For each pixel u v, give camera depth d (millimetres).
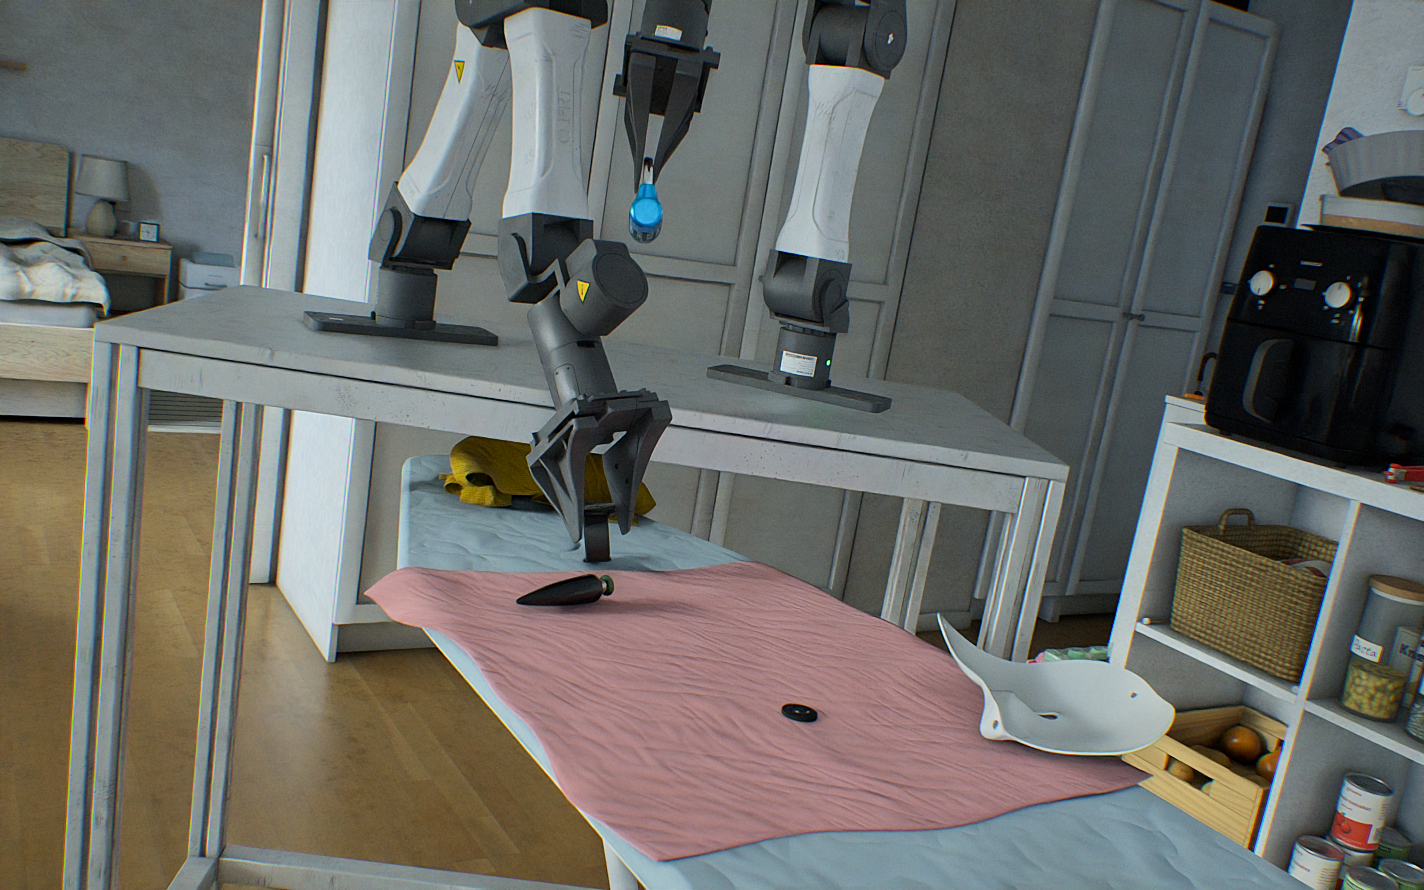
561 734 775
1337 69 2465
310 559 3157
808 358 1360
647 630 982
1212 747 2598
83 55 6218
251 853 1716
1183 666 2477
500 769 2609
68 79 6213
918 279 3576
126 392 1153
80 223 6403
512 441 1278
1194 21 3815
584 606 1012
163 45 6378
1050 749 852
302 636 3130
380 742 2643
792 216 1337
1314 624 2108
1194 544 2289
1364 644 2023
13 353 4545
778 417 1214
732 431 1181
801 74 3193
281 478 3412
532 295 1125
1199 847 764
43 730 2472
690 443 1184
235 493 1592
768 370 1542
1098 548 4246
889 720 880
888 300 3518
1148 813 800
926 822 737
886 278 3509
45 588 3175
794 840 695
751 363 1582
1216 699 2560
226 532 1598
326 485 3047
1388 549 2079
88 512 1176
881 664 989
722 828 692
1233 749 2504
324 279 3110
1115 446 4155
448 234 1317
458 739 2713
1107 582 4297
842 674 952
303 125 3192
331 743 2605
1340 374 2028
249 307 1381
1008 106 3574
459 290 2910
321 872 1704
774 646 991
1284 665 2142
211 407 5393
